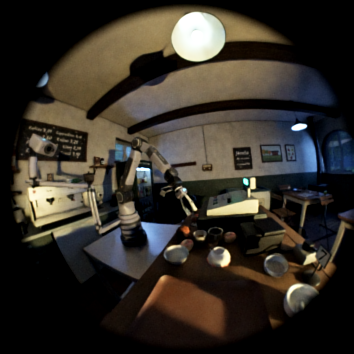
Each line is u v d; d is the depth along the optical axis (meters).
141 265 0.385
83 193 1.014
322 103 0.708
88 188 0.391
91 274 0.641
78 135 1.075
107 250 0.455
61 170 0.859
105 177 1.684
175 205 3.063
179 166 2.918
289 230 0.367
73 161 1.041
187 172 2.884
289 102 1.117
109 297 0.503
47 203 0.527
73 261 0.519
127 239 0.552
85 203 1.016
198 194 2.834
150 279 0.253
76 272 0.491
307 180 1.793
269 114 1.775
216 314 0.119
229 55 0.545
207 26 0.194
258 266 0.245
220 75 0.958
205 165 2.637
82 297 0.361
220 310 0.128
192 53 0.379
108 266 0.340
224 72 0.893
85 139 1.215
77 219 0.736
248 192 0.573
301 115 1.388
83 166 1.230
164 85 1.138
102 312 0.311
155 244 0.580
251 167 2.347
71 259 0.509
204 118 2.289
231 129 2.436
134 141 0.517
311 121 1.304
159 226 0.848
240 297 0.152
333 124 0.832
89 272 0.631
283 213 1.293
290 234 0.335
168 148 3.004
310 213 1.442
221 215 0.565
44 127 0.520
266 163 2.224
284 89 0.888
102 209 1.176
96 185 1.476
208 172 2.715
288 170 2.015
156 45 0.494
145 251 0.502
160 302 0.164
